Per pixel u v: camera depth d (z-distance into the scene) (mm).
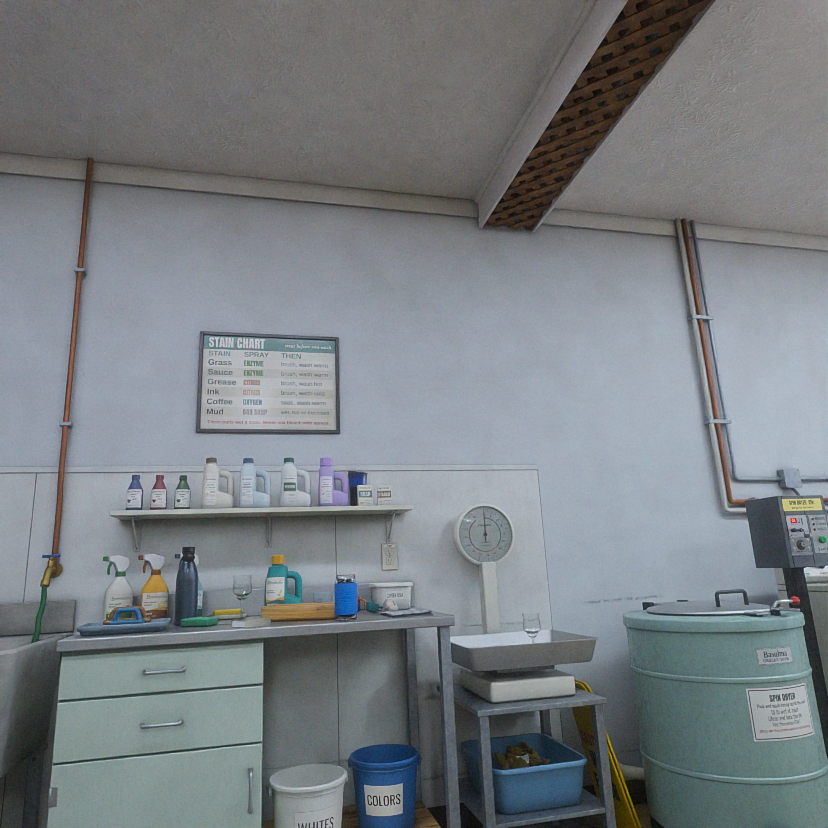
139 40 2243
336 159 2938
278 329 2899
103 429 2615
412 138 2817
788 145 2980
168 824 1821
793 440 3427
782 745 2118
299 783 2190
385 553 2754
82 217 2776
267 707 2501
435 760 2598
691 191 3321
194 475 2654
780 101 2687
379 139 2814
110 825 1788
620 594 2970
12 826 2218
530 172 2872
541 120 2562
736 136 2900
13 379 2581
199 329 2813
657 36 2300
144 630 1995
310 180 3086
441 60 2390
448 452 2945
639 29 2125
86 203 2795
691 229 3608
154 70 2378
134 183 2894
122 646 1891
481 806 2234
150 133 2713
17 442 2527
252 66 2379
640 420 3232
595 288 3370
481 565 2727
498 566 2865
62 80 2406
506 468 2988
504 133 2811
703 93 2621
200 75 2411
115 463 2593
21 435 2536
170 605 2490
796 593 2631
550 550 2943
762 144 2964
